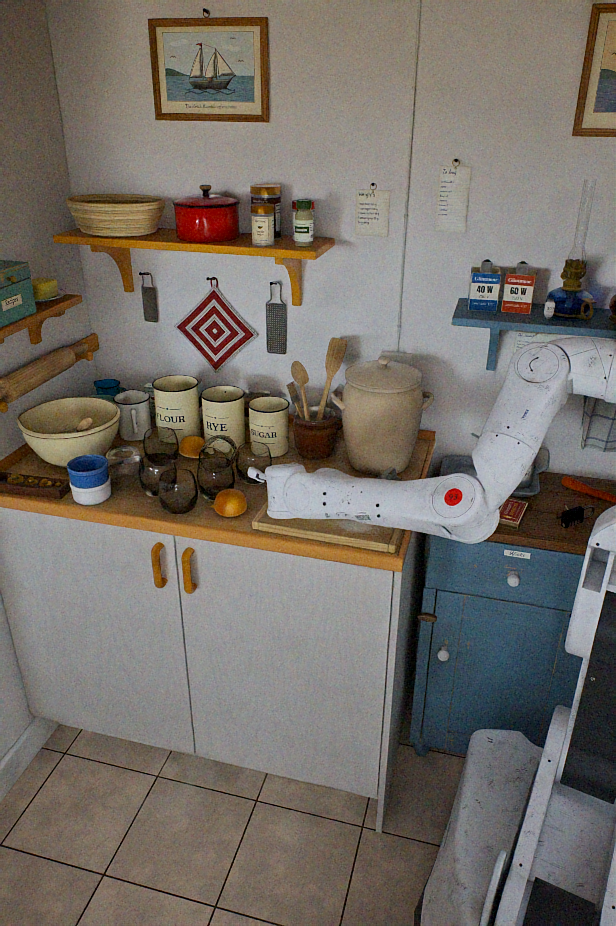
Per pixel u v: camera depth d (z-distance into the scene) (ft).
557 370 3.733
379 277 6.049
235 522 5.237
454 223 5.681
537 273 5.712
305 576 5.188
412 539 5.469
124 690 6.276
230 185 6.034
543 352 3.798
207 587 5.484
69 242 5.965
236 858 6.020
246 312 6.505
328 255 6.078
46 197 6.102
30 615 6.160
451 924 4.561
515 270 5.610
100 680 6.301
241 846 6.117
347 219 5.906
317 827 6.282
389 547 4.891
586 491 6.017
